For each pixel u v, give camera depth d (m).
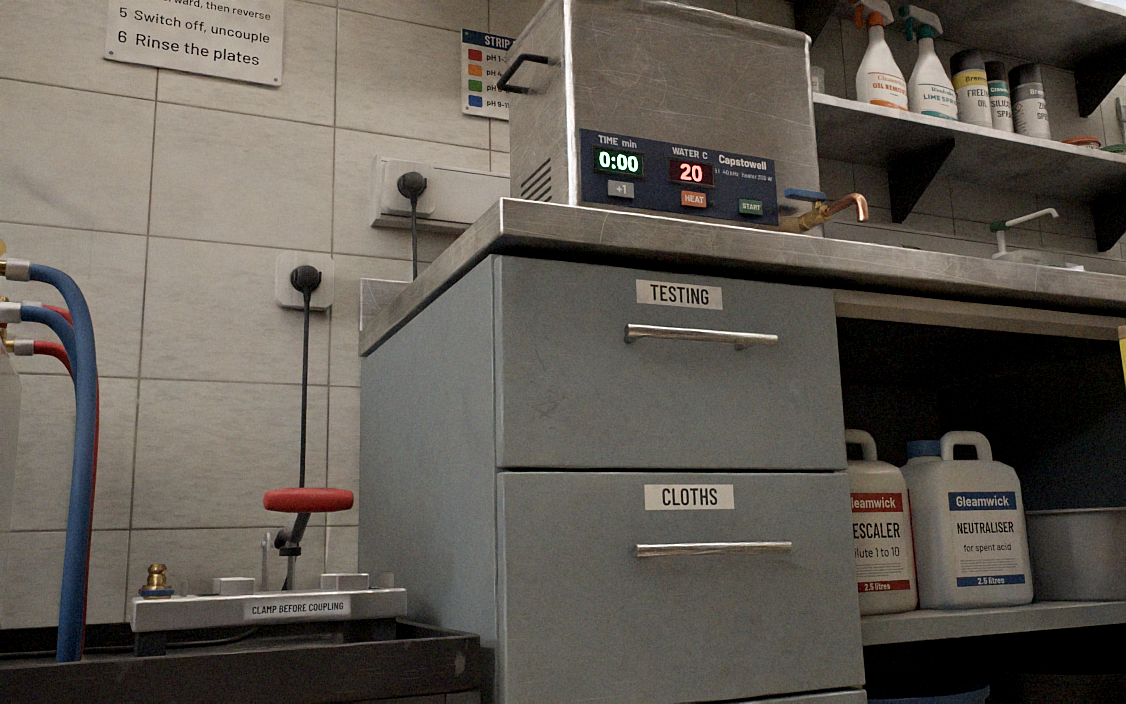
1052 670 1.554
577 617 0.909
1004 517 1.280
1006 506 1.284
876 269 1.116
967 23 2.083
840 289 1.140
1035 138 1.911
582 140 1.066
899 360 1.646
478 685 0.924
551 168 1.100
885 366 1.698
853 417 1.831
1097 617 1.217
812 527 1.037
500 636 0.886
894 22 2.070
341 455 1.440
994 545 1.266
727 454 1.010
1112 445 1.580
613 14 1.117
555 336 0.954
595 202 1.059
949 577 1.235
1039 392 1.712
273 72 1.502
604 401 0.963
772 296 1.073
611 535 0.939
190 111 1.444
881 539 1.207
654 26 1.138
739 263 1.054
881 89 1.840
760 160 1.163
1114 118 2.351
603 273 0.990
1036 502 1.705
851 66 2.021
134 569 1.300
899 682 1.402
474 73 1.646
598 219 0.975
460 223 1.555
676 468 0.985
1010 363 1.708
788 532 1.023
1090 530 1.306
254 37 1.500
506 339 0.932
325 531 1.411
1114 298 1.277
